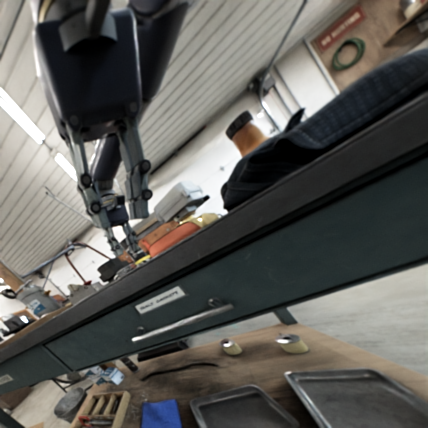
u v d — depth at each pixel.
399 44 2.662
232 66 2.655
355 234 0.145
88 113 0.153
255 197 0.139
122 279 0.206
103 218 0.216
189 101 2.865
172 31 0.201
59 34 0.123
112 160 0.363
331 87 2.998
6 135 1.940
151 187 4.426
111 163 0.371
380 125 0.108
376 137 0.110
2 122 1.817
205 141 3.763
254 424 0.423
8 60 1.450
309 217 0.148
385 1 2.548
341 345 0.494
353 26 2.700
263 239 0.164
